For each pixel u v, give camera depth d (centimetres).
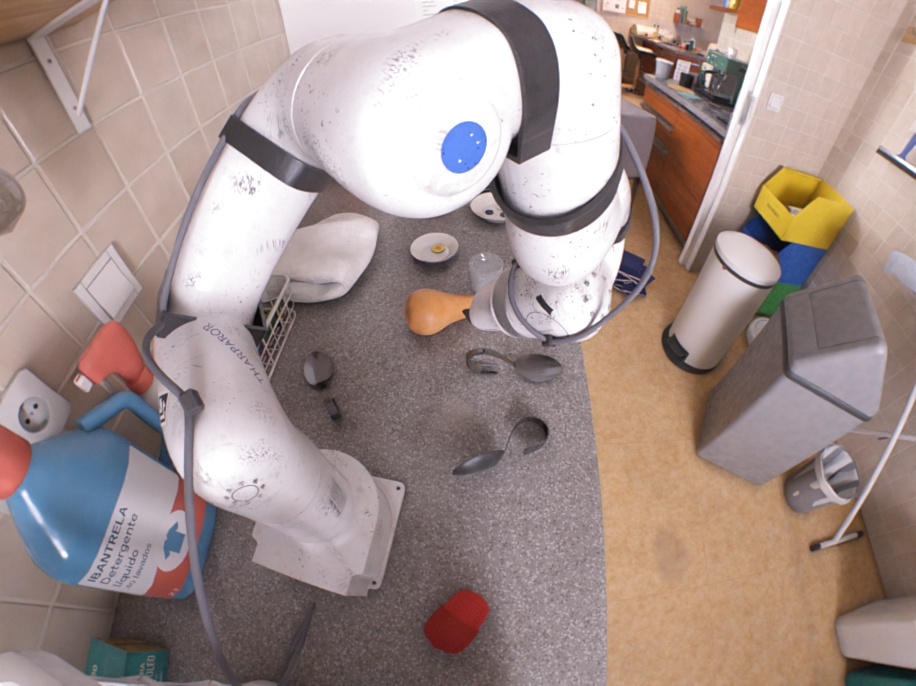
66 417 27.7
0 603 16.3
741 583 93.1
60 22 16.6
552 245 22.8
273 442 19.0
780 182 129.4
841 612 74.9
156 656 25.5
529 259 25.1
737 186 143.1
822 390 72.0
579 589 33.2
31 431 23.4
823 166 118.4
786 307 89.6
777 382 82.6
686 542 107.0
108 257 33.6
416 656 29.9
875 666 57.1
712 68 176.8
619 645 89.0
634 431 136.5
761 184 138.4
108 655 21.4
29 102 19.0
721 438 111.2
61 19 16.1
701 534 107.7
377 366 52.4
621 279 177.0
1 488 14.3
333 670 28.7
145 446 41.6
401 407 48.3
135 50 29.7
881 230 91.1
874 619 58.8
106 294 33.9
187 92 42.3
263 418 18.9
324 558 30.1
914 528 68.9
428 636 28.7
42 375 25.5
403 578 35.3
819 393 72.8
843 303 69.8
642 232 215.3
